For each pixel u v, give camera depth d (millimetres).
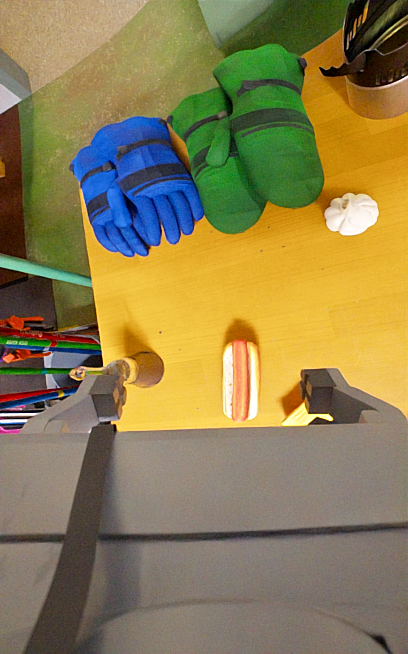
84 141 1777
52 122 1903
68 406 136
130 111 1671
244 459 100
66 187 1790
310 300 475
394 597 70
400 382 423
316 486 91
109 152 552
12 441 109
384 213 448
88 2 1835
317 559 75
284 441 106
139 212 528
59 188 1811
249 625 54
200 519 84
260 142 439
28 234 1871
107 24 1782
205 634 53
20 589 73
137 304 592
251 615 55
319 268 475
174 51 1599
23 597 72
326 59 499
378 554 76
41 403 880
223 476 95
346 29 396
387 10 420
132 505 87
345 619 61
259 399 491
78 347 750
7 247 1926
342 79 486
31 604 71
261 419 487
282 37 1379
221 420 511
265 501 88
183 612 56
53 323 1724
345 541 79
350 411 140
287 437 107
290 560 75
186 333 548
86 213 660
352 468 96
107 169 576
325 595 69
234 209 503
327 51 500
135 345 586
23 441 109
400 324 429
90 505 81
